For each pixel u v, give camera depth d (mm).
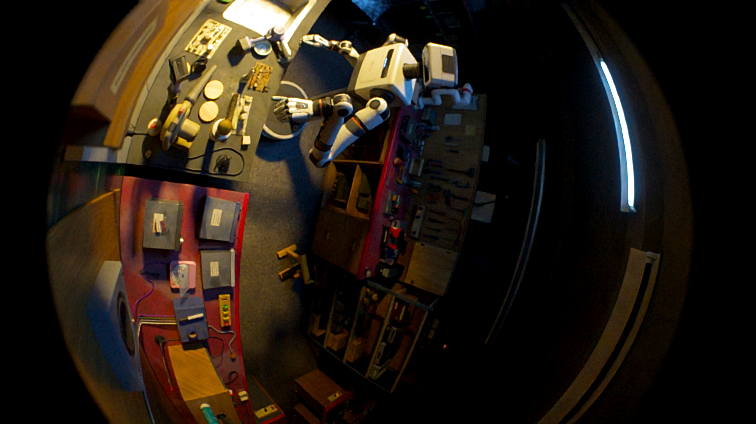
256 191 1663
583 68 901
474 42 2248
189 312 613
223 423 488
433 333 1647
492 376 2477
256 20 578
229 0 306
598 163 1155
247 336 1850
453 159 1970
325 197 2273
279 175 1813
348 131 787
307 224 2262
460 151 1925
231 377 895
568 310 1389
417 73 681
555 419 239
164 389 457
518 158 5083
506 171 5112
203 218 664
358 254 1897
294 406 2767
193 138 494
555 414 254
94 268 123
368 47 2097
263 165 1645
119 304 179
